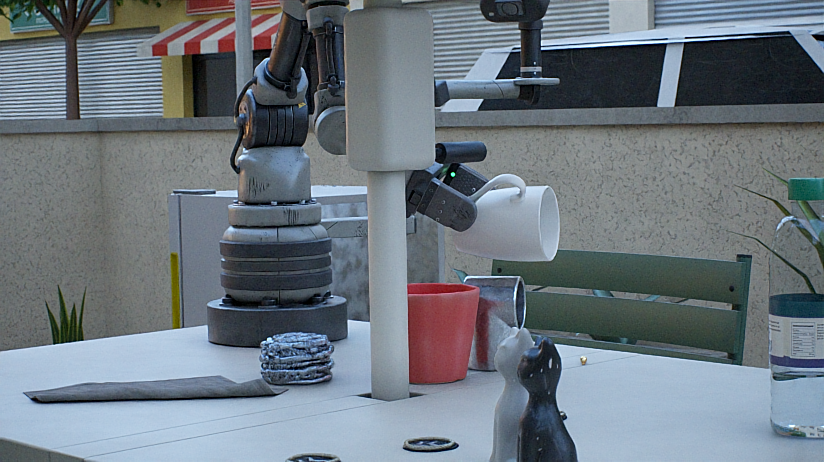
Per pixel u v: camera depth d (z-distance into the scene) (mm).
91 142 5666
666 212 3914
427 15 1596
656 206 3934
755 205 3728
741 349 2176
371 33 1565
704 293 2216
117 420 1511
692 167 3849
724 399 1559
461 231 1756
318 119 1796
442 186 1745
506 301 1746
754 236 3735
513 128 4259
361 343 1995
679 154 3875
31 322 5528
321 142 1796
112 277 5687
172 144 5375
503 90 2182
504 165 4291
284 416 1515
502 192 1766
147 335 2109
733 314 2165
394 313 1599
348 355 1897
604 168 4045
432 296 1658
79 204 5642
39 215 5534
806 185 1358
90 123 5643
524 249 1746
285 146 2027
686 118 3835
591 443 1364
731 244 3783
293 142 2028
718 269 2199
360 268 3684
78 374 1793
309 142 4865
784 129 3658
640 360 1815
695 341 2221
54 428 1478
